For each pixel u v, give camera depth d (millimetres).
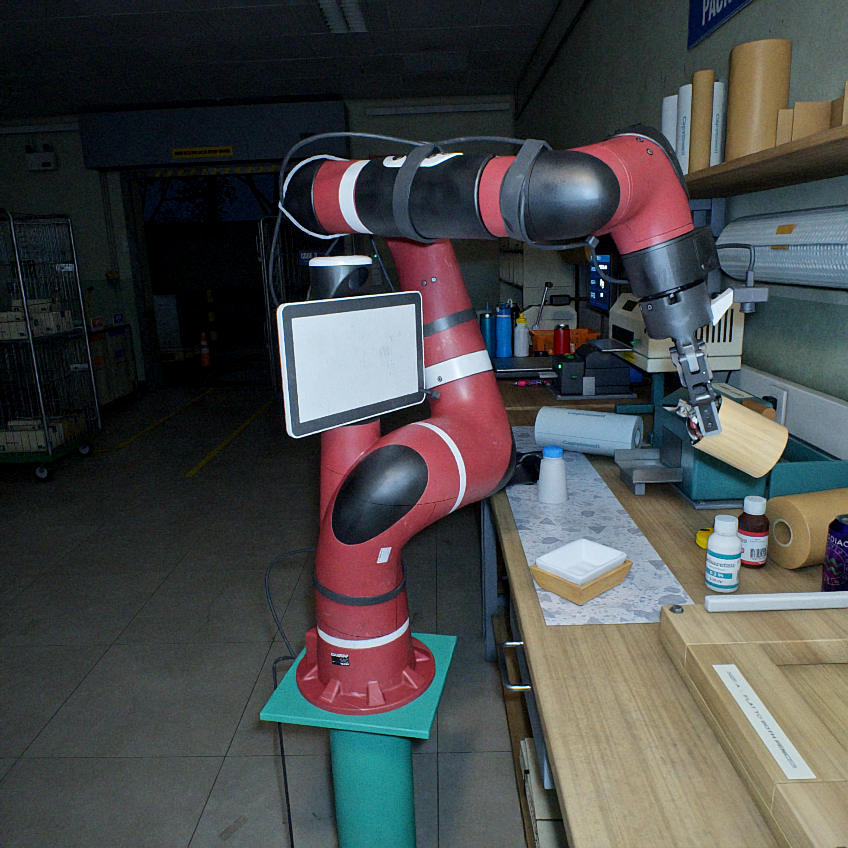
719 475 1324
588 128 3727
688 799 629
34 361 4275
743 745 640
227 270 16234
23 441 4505
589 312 3644
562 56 4373
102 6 4144
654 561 1109
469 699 2157
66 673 2368
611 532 1229
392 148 7085
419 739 1987
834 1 1428
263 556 3258
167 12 4289
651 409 2079
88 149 6789
